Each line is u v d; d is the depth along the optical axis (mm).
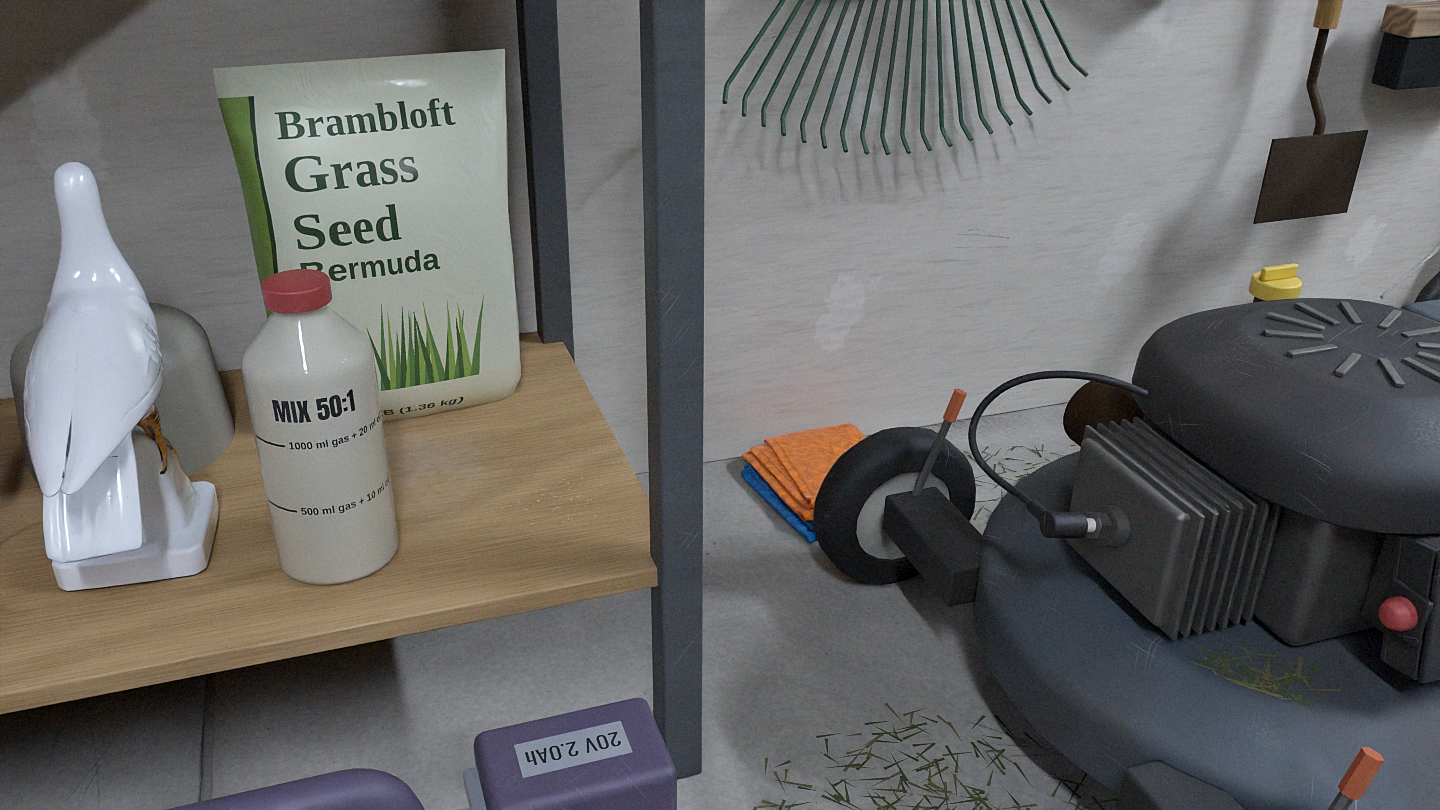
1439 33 1514
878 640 1226
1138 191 1574
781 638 1228
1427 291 1266
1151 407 1005
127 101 1138
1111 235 1591
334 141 1040
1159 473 946
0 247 1158
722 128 1346
